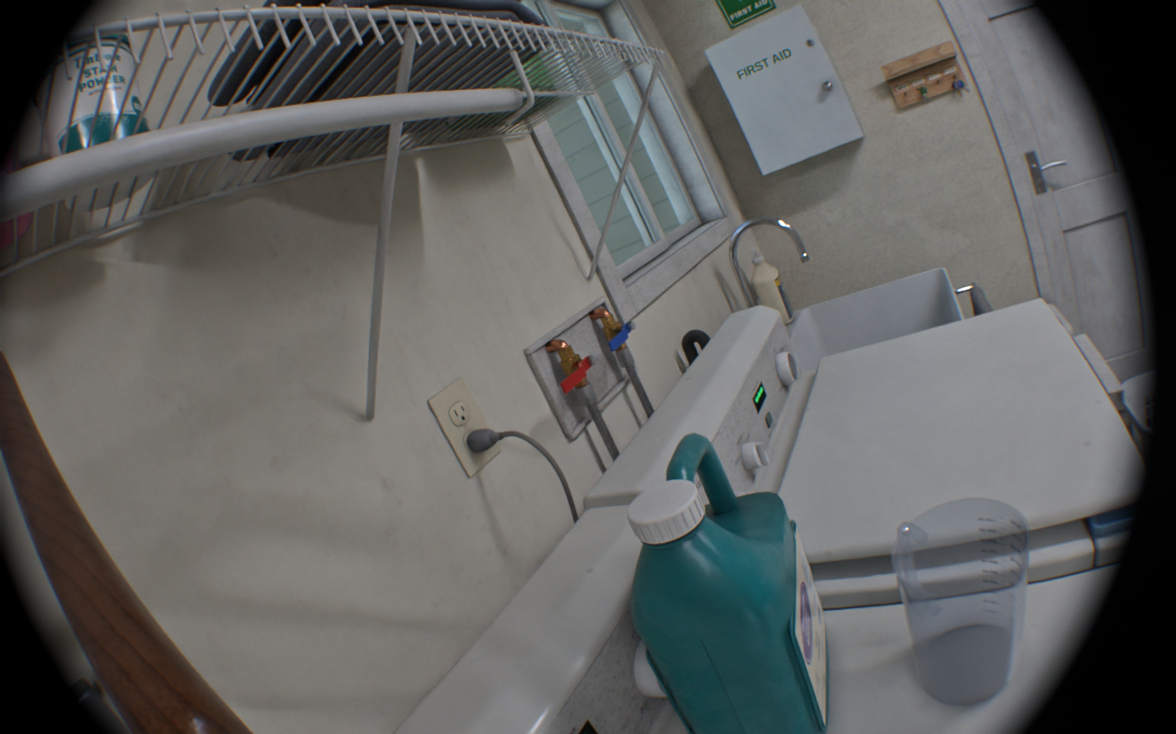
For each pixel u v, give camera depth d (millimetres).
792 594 379
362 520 584
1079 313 1489
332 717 484
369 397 599
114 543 378
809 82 1507
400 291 702
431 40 450
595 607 483
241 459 496
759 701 356
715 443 750
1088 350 598
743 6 1617
